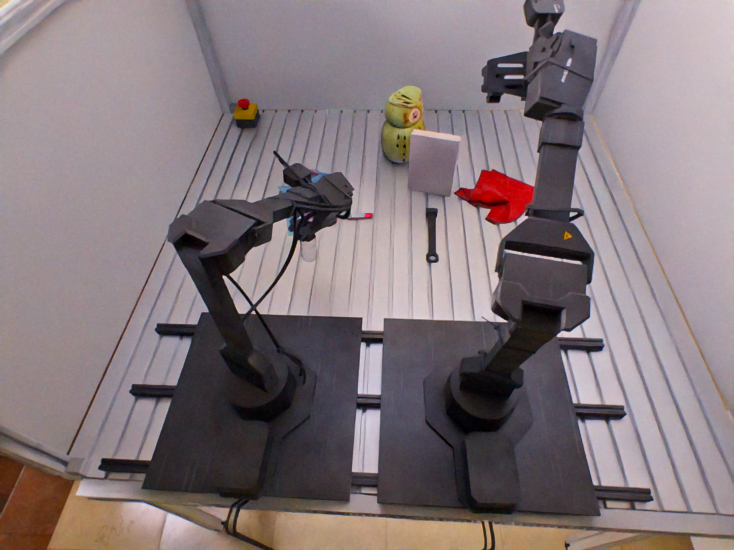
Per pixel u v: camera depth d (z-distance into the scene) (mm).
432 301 1026
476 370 692
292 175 864
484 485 705
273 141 1438
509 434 797
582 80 518
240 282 1080
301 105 1535
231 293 1060
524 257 484
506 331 534
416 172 1212
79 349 864
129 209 1016
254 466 735
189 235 537
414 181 1239
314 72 1435
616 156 1297
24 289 730
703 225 927
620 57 1289
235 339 669
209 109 1439
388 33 1323
